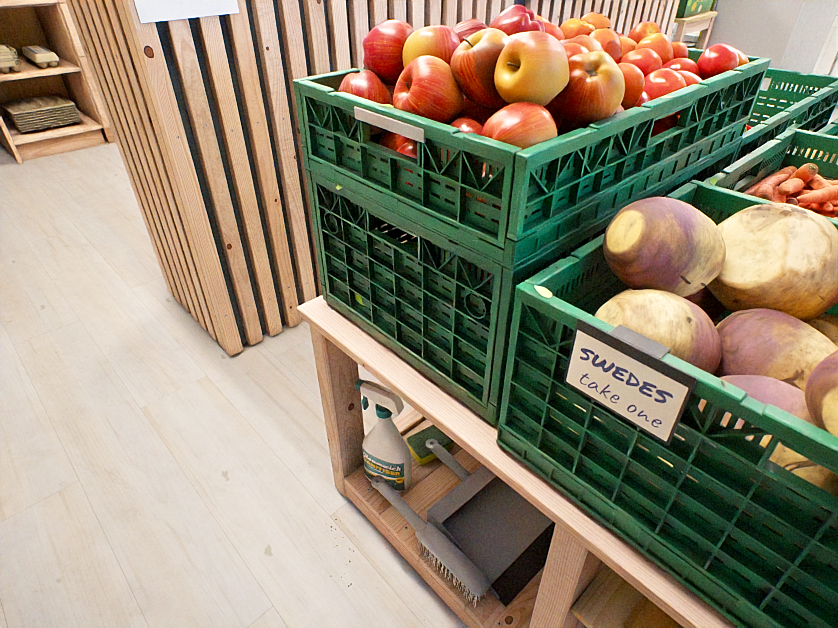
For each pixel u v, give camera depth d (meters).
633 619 0.662
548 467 0.619
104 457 1.278
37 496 1.193
